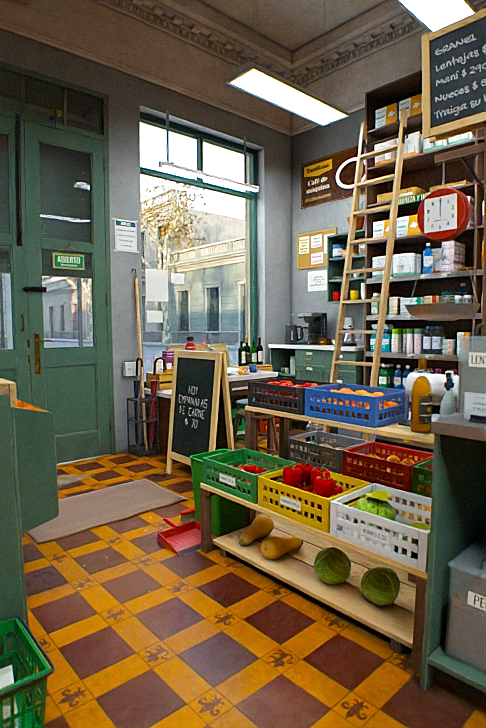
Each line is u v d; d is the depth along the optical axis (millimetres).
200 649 1569
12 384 1387
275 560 2079
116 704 1319
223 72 4622
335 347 3995
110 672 1452
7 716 1169
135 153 4037
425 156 3852
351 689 1376
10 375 3474
